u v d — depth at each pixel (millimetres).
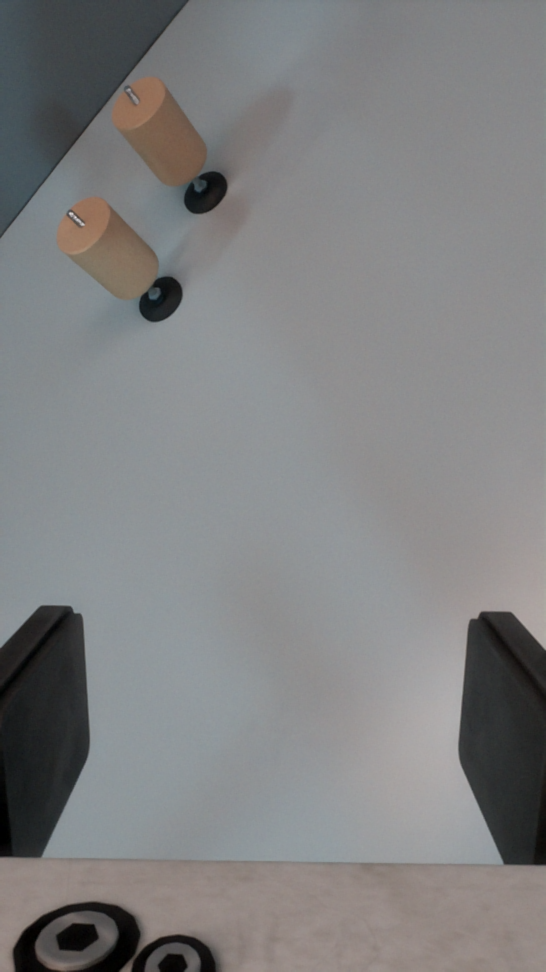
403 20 553
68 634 113
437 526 420
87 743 125
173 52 670
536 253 444
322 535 451
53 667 105
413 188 501
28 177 685
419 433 443
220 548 481
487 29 514
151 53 685
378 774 393
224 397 518
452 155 494
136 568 507
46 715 102
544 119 471
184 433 525
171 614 483
